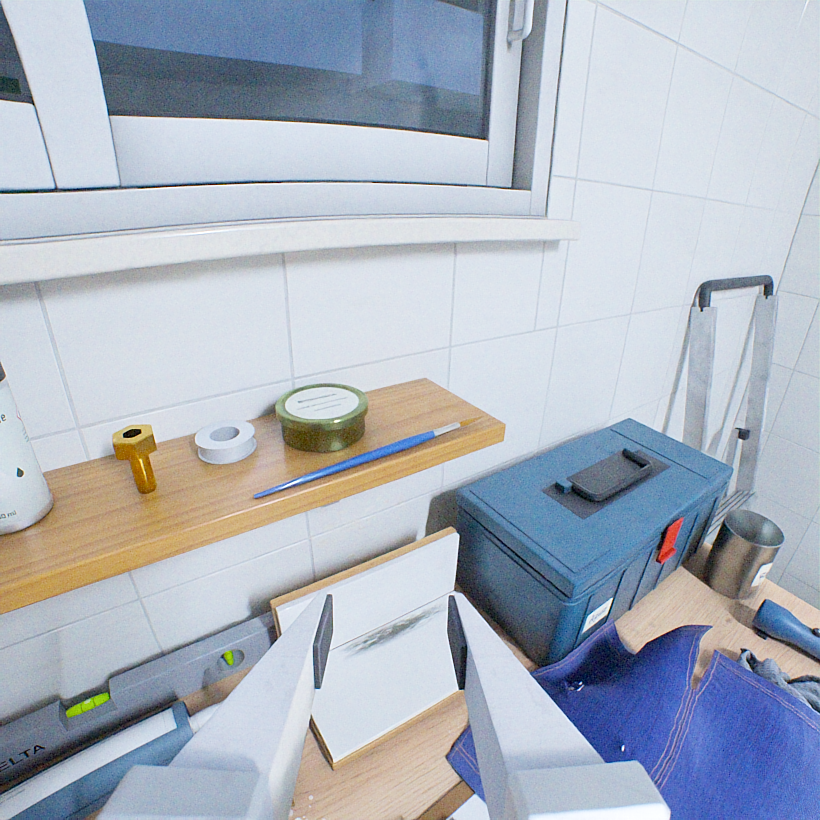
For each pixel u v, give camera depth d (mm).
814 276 1085
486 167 530
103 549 277
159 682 447
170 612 476
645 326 806
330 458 388
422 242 442
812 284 1093
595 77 521
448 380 581
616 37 514
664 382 939
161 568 450
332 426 383
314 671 127
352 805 391
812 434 1171
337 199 415
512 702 100
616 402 846
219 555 486
